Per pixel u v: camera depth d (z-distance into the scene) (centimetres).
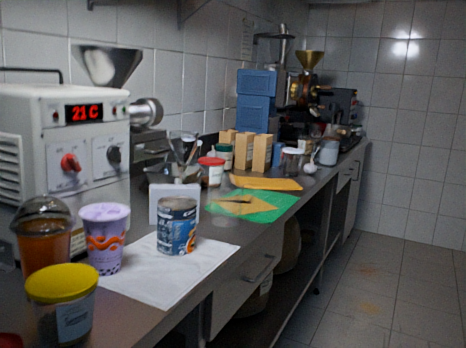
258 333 156.5
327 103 263.4
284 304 177.6
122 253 79.3
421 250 300.7
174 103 167.8
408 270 266.9
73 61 117.2
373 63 304.1
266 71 184.1
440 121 292.6
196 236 98.9
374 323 205.8
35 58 105.9
